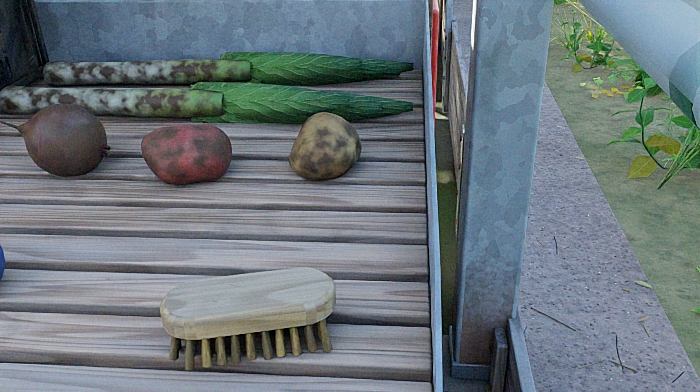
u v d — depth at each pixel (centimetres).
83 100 77.3
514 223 106.5
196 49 95.4
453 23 290.9
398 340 43.1
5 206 60.3
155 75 86.6
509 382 112.1
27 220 58.0
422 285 48.2
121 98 76.6
